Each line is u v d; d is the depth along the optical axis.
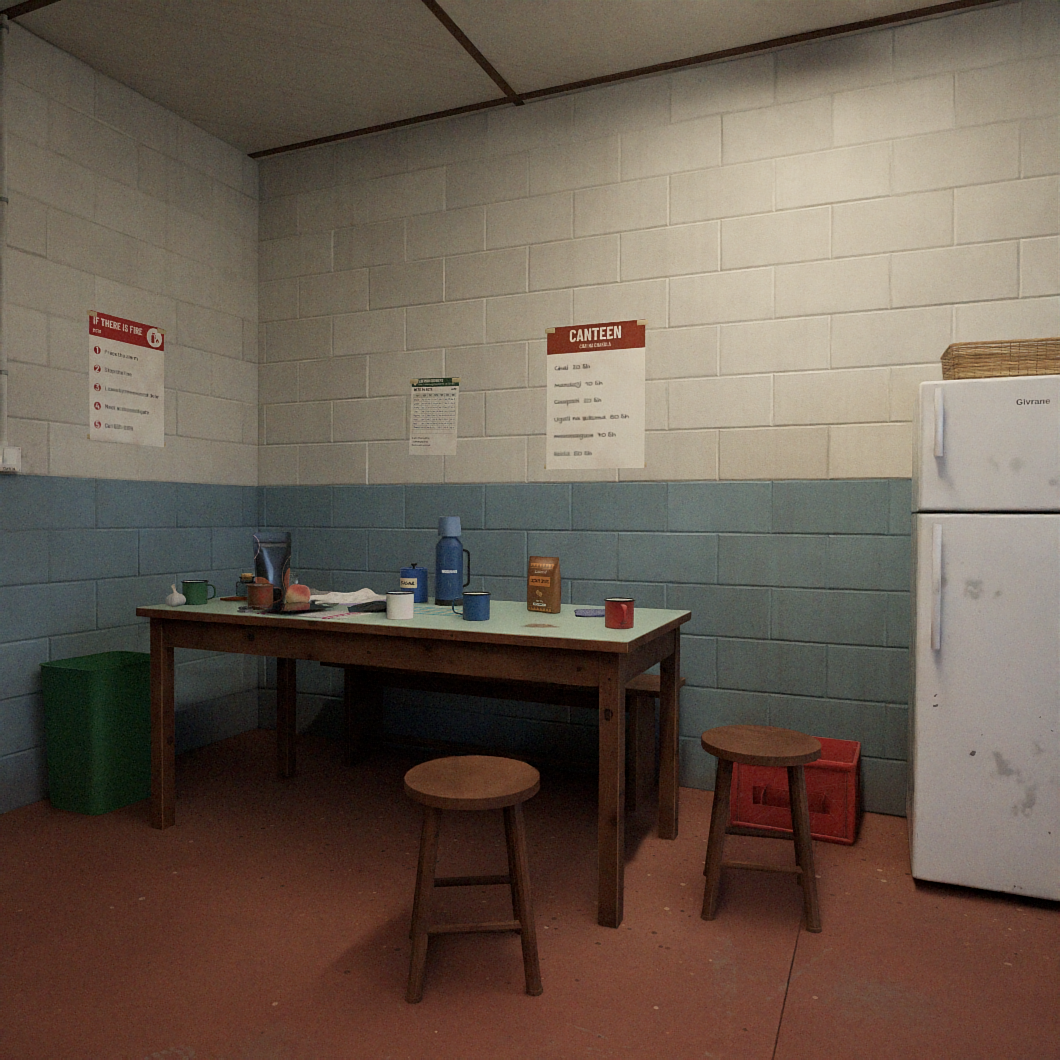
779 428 3.027
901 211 2.852
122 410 3.288
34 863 2.449
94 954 1.946
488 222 3.489
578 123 3.320
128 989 1.803
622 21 2.842
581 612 2.575
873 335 2.894
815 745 2.184
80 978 1.844
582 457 3.334
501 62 3.108
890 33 2.857
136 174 3.333
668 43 2.974
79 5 2.757
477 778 1.895
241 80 3.243
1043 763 2.163
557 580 2.604
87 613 3.157
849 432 2.930
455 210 3.554
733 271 3.087
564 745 3.385
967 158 2.768
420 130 3.616
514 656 2.198
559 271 3.363
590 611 2.623
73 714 2.843
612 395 3.279
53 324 3.009
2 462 2.794
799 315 2.993
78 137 3.088
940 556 2.205
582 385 3.330
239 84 3.273
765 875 2.407
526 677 2.185
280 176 3.926
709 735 2.280
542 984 1.839
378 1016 1.716
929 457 2.262
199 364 3.659
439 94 3.349
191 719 3.643
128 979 1.842
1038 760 2.167
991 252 2.743
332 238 3.814
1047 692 2.157
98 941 2.006
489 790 1.813
